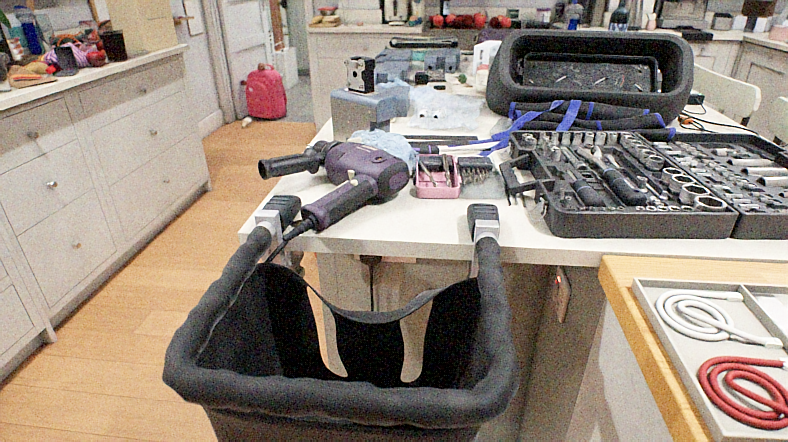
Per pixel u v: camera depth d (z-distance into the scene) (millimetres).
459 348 665
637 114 1060
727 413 408
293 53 5587
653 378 479
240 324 583
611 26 1886
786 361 457
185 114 2638
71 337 1783
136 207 2244
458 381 623
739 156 920
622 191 743
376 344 681
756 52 2874
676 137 991
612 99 1115
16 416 1455
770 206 735
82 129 1874
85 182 1905
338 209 702
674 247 659
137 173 2240
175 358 424
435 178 874
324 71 3396
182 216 2674
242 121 4349
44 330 1719
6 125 1532
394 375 726
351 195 720
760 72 2845
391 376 728
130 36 2251
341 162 797
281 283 654
